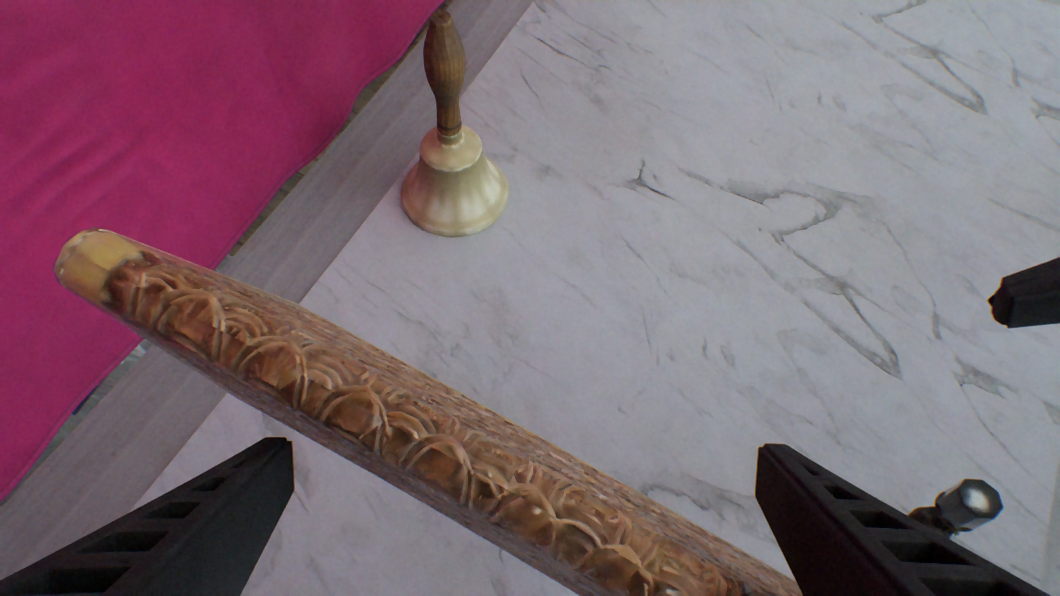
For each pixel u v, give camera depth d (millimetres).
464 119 630
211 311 128
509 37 680
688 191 595
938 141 622
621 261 560
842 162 611
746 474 480
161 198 479
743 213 584
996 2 704
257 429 490
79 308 464
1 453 453
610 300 543
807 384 512
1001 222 582
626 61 667
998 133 626
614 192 593
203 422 492
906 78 657
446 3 1892
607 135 623
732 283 552
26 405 459
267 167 566
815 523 113
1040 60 667
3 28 358
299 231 571
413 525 460
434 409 127
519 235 571
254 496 122
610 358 519
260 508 125
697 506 469
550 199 589
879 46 677
